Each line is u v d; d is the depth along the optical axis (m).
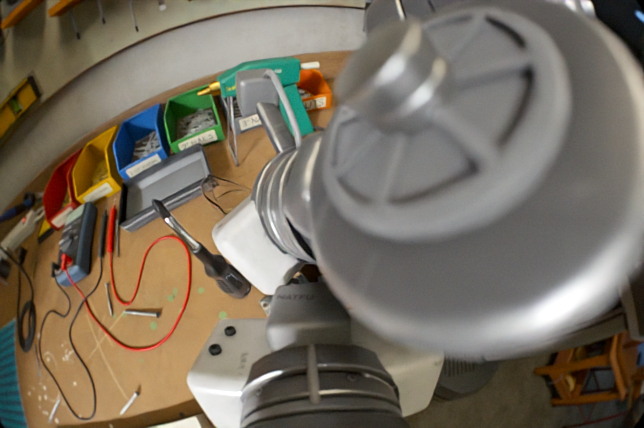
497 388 0.662
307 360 0.059
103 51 0.205
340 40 0.504
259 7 0.329
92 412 0.083
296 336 0.067
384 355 0.069
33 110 0.145
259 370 0.060
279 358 0.063
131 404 0.113
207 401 0.056
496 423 0.525
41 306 0.139
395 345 0.074
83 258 0.192
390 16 0.054
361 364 0.060
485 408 0.607
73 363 0.113
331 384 0.051
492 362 0.593
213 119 0.396
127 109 0.332
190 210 0.273
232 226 0.097
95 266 0.207
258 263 0.101
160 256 0.229
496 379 0.698
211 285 0.213
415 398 0.064
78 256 0.183
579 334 0.223
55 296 0.160
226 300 0.204
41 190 0.246
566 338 0.264
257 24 0.373
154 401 0.124
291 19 0.398
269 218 0.096
